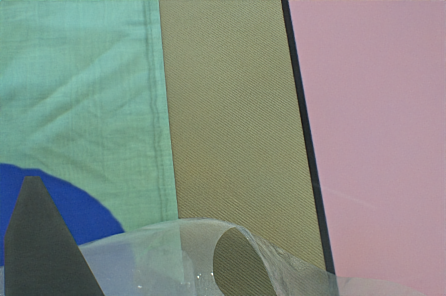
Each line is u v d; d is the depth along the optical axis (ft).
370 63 1.975
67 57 1.980
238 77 1.960
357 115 1.915
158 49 1.990
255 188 1.838
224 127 1.903
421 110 1.921
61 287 0.332
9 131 1.895
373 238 1.786
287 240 1.786
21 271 0.341
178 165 1.862
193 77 1.960
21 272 0.341
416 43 1.999
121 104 1.925
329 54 1.986
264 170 1.857
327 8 2.043
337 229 1.795
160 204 1.818
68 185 1.837
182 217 1.809
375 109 1.922
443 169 1.856
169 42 2.002
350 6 2.046
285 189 1.837
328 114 1.916
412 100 1.932
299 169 1.858
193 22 2.027
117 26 2.018
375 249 1.776
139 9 2.039
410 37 2.007
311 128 1.900
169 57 1.984
